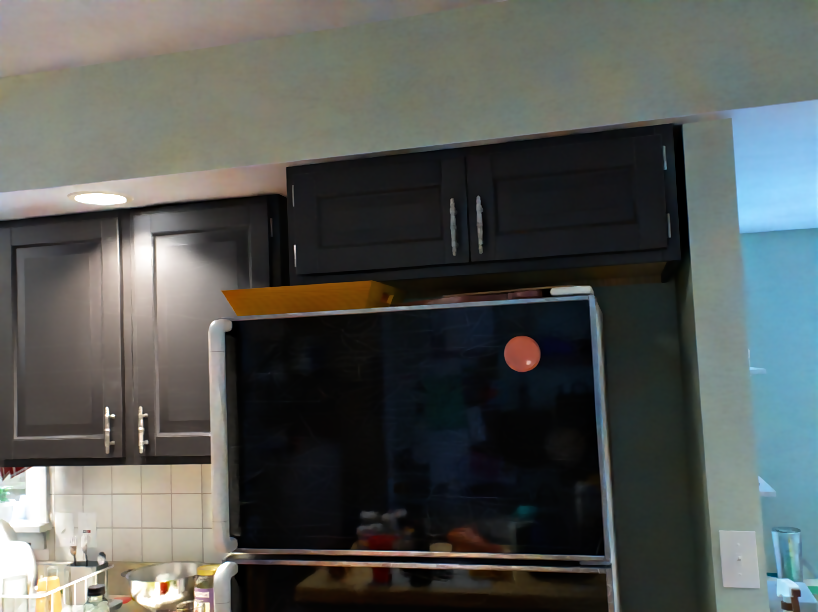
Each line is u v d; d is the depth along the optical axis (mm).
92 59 2074
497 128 1818
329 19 1887
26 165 2144
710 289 1737
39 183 2131
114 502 2717
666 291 2295
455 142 1842
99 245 2424
